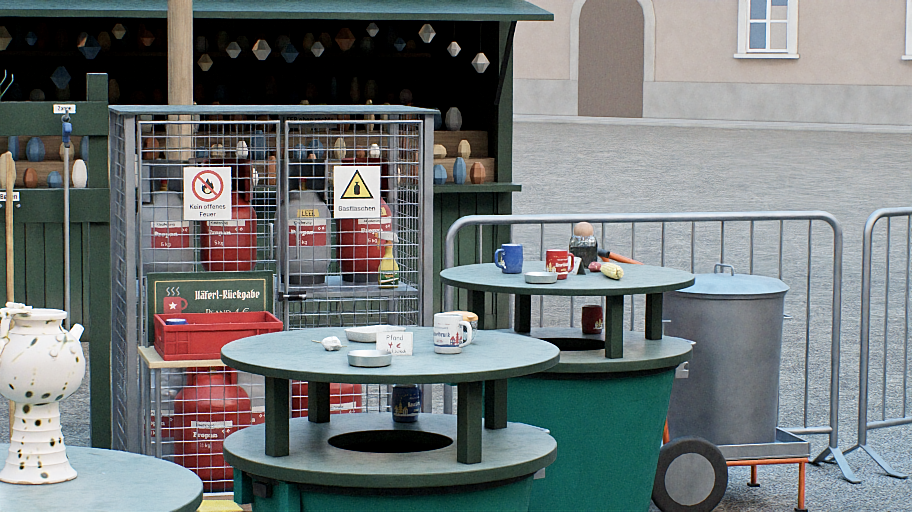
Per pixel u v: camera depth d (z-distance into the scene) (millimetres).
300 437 5547
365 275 8755
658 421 7159
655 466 7245
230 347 5482
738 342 8091
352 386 8763
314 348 5474
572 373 6917
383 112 8287
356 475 5088
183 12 9368
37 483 3778
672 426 8270
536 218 8516
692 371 8151
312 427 5692
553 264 7083
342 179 8280
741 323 8082
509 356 5357
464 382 5194
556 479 7027
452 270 7360
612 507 7089
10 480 3787
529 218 8509
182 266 8174
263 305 7507
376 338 5587
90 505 3614
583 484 7032
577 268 7241
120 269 8563
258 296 7499
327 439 5522
